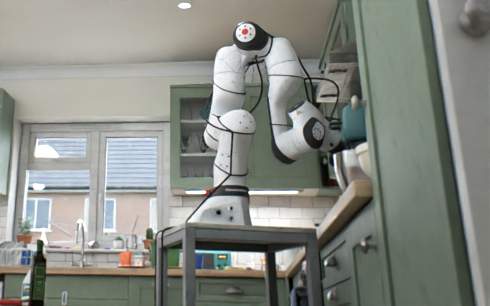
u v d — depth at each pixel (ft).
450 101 3.334
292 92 8.178
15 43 17.569
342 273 7.237
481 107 3.266
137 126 18.881
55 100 18.855
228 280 14.769
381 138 5.172
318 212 16.842
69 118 18.773
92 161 18.675
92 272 15.069
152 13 15.667
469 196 3.124
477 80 3.317
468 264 3.418
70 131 19.151
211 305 14.625
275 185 16.216
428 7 3.957
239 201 7.710
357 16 5.833
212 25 16.211
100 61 18.632
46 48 17.839
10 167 18.304
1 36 17.158
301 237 7.283
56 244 17.964
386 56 4.903
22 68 19.164
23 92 19.067
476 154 3.189
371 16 5.384
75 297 15.043
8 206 17.935
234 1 14.983
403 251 4.597
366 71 5.583
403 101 4.452
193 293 6.876
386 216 5.093
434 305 3.898
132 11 15.592
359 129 7.533
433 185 3.733
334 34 13.495
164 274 7.997
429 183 3.912
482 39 3.389
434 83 3.760
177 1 15.052
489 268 3.003
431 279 3.941
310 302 7.094
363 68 5.644
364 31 5.694
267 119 16.860
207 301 14.667
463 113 3.267
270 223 16.890
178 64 18.591
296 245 7.554
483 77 3.319
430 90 3.748
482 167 3.164
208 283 14.822
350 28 12.396
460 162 3.216
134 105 18.507
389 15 4.764
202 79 18.535
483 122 3.239
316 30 16.335
